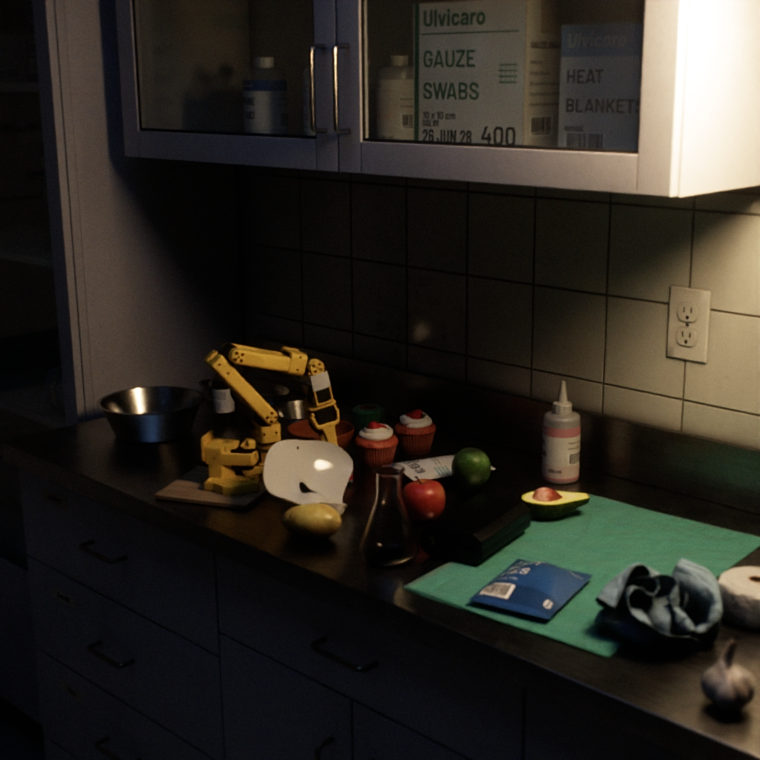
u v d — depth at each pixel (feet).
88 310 7.616
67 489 6.830
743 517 5.834
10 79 7.535
